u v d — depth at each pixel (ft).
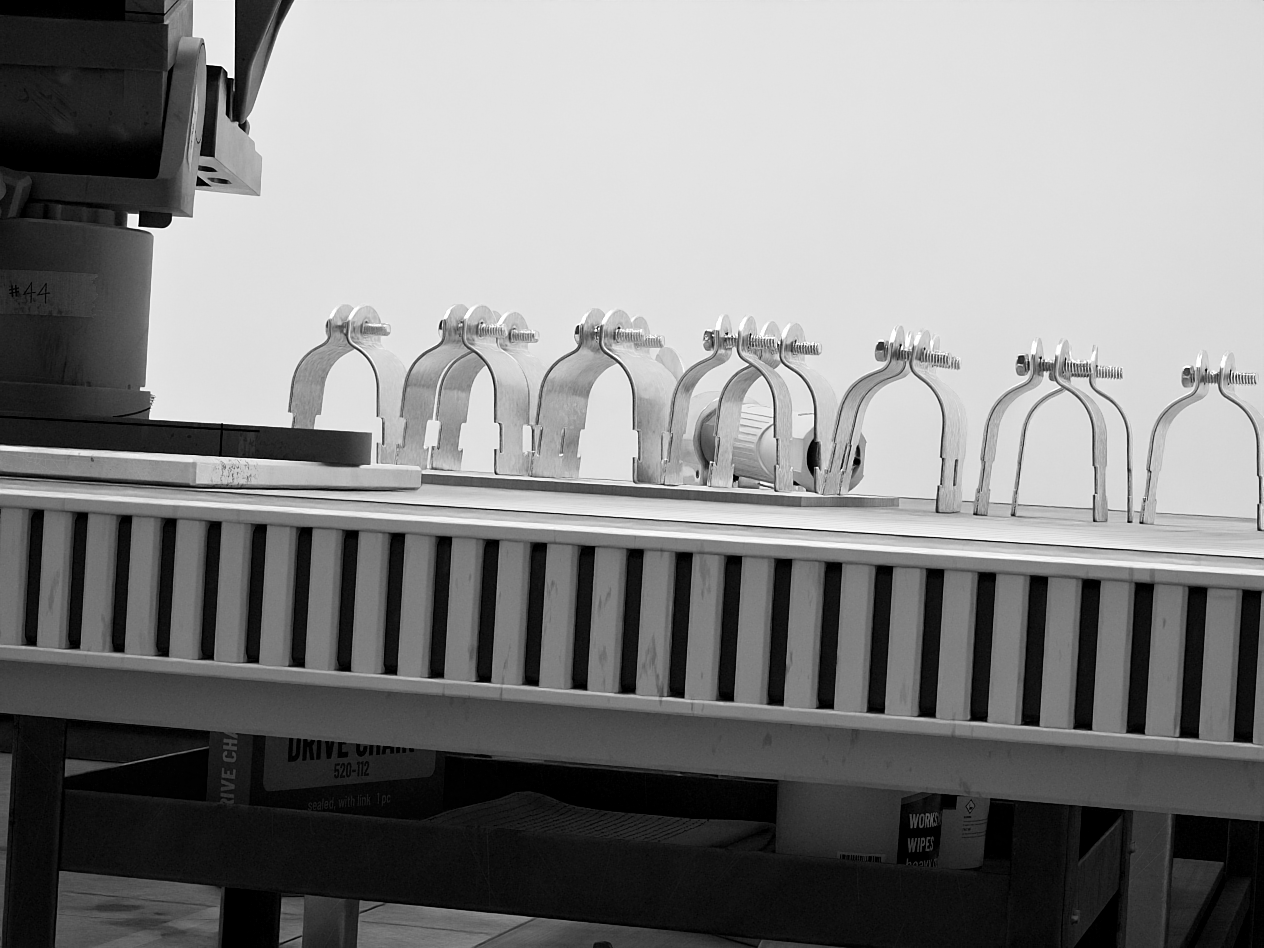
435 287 6.436
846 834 6.566
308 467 2.971
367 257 6.477
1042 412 6.094
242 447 3.007
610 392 6.333
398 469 3.220
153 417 6.605
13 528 2.602
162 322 6.601
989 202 6.126
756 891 6.433
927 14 6.162
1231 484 5.995
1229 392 4.144
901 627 2.398
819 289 6.217
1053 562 2.364
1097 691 2.358
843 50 6.208
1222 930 11.926
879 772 2.535
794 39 6.235
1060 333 6.086
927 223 6.159
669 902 6.479
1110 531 3.335
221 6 6.571
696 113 6.289
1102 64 6.068
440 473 4.166
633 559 2.467
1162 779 2.473
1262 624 2.326
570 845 6.534
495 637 2.489
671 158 6.302
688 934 10.666
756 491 4.222
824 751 2.548
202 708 2.696
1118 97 6.059
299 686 2.672
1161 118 6.036
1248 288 5.989
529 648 2.490
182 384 6.588
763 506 3.729
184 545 2.560
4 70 3.041
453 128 6.429
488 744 2.626
